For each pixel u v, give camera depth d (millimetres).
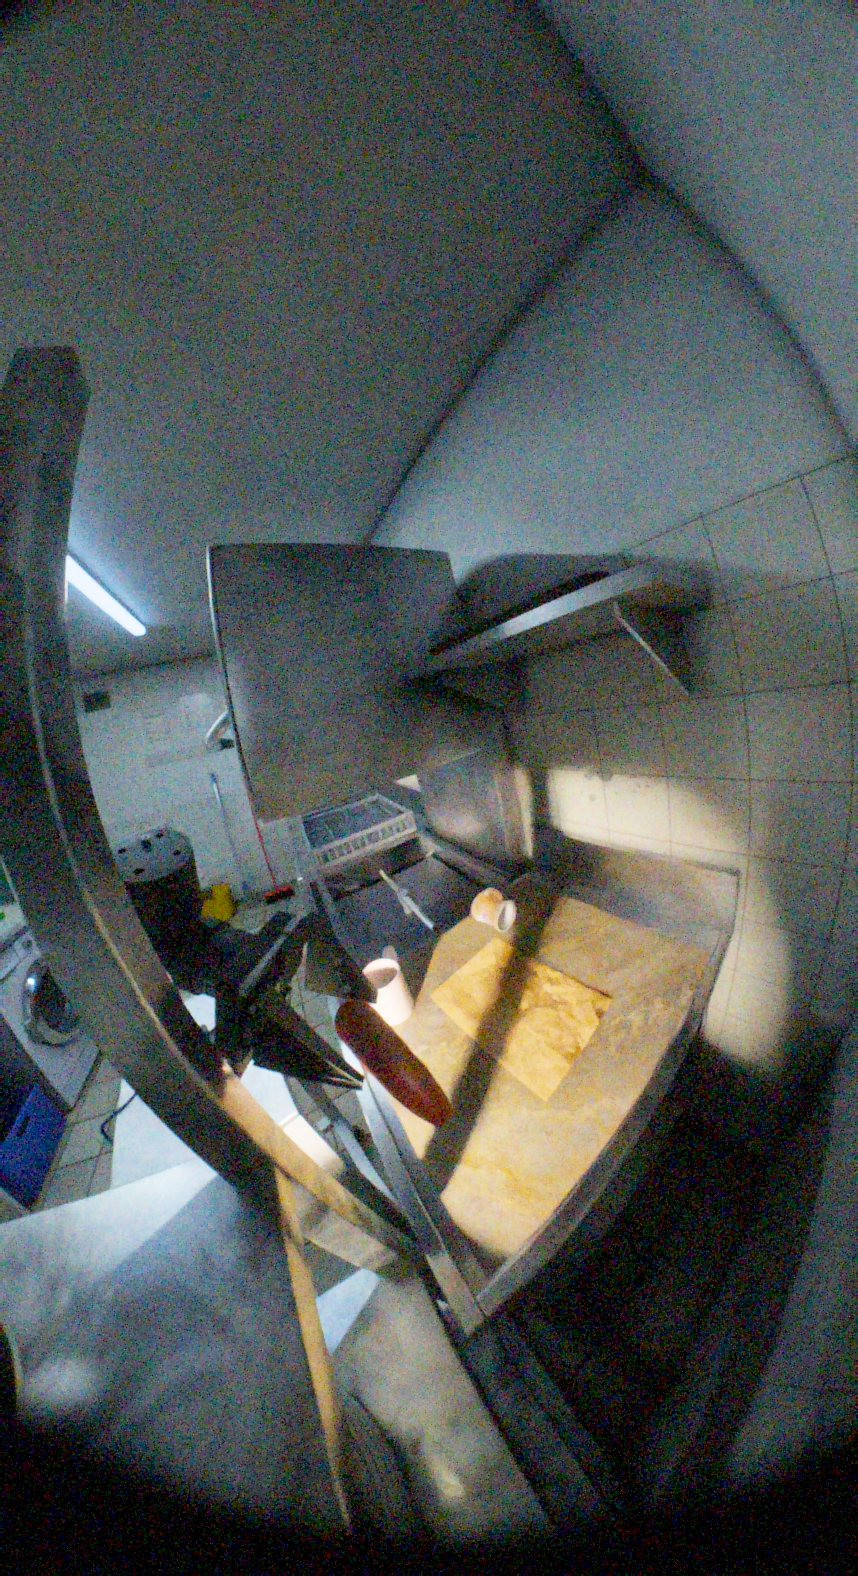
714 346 252
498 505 719
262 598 528
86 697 1754
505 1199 153
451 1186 173
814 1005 279
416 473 981
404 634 701
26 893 62
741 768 402
